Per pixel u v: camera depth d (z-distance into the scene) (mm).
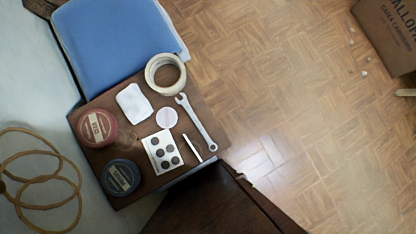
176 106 639
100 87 723
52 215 394
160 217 724
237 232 324
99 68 735
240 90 1457
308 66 1474
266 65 1472
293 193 1402
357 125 1441
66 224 417
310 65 1474
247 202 425
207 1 1510
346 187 1406
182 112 638
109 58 741
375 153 1425
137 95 617
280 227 272
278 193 1402
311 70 1471
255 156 1422
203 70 1467
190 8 1505
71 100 755
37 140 471
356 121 1443
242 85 1460
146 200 925
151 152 625
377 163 1419
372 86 1465
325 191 1403
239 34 1490
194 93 642
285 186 1406
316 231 1380
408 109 1453
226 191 593
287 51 1481
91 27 751
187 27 1493
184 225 501
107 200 632
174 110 634
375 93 1461
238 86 1460
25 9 704
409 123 1444
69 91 775
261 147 1427
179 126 634
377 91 1462
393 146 1429
